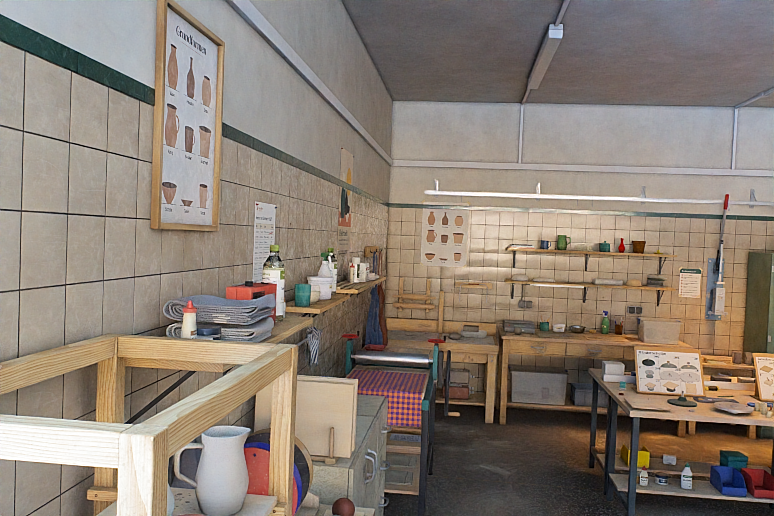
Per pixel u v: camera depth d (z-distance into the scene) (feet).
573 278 23.765
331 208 14.063
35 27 4.296
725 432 22.056
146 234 5.924
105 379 4.985
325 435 8.890
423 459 13.267
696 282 23.284
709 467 16.406
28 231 4.317
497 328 24.117
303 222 11.677
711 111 23.082
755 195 22.992
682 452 19.703
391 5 14.307
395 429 17.563
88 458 2.696
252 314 6.118
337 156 14.457
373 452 10.036
